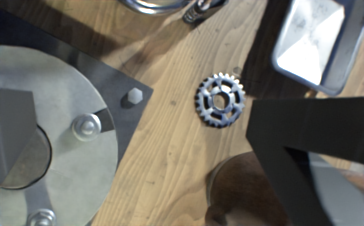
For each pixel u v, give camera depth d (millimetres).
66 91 295
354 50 447
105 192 312
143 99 408
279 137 68
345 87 485
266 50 451
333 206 55
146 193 434
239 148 457
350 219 53
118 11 403
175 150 437
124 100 403
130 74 414
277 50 422
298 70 462
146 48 415
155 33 415
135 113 408
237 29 439
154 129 428
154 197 437
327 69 472
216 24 432
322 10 460
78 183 306
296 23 454
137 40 411
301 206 61
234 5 435
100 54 403
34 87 289
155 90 423
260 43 448
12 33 368
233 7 435
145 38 413
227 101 446
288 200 65
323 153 55
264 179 339
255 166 363
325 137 54
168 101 428
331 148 53
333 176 61
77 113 299
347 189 59
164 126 430
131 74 414
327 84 468
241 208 354
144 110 411
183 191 445
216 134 447
